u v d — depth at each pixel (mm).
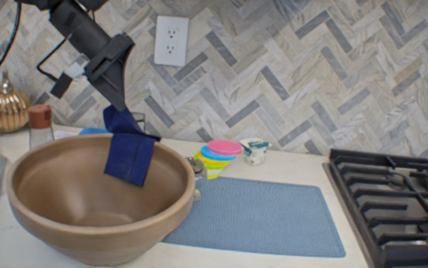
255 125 980
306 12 873
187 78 946
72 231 390
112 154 641
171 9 888
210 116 978
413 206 745
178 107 974
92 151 641
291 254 581
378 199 769
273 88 943
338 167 859
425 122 949
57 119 1004
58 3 551
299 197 766
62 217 567
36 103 991
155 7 888
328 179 863
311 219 687
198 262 548
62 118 1002
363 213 663
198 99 964
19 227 555
